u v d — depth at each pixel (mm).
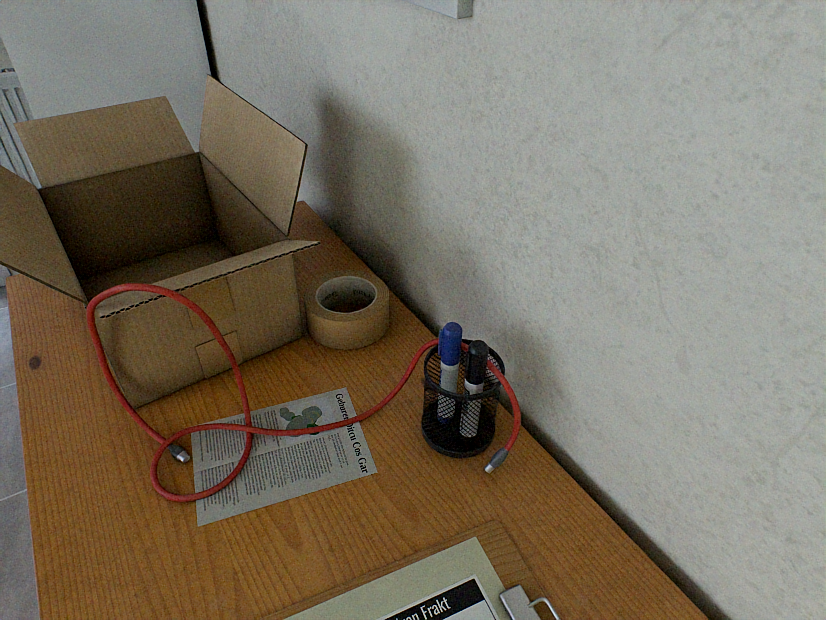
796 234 330
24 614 1210
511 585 486
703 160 365
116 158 777
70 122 776
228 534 521
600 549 516
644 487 517
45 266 535
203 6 1255
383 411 640
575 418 573
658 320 439
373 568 498
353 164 838
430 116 620
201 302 611
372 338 722
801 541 394
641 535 543
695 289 401
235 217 791
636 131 401
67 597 474
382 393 661
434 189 663
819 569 389
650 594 485
